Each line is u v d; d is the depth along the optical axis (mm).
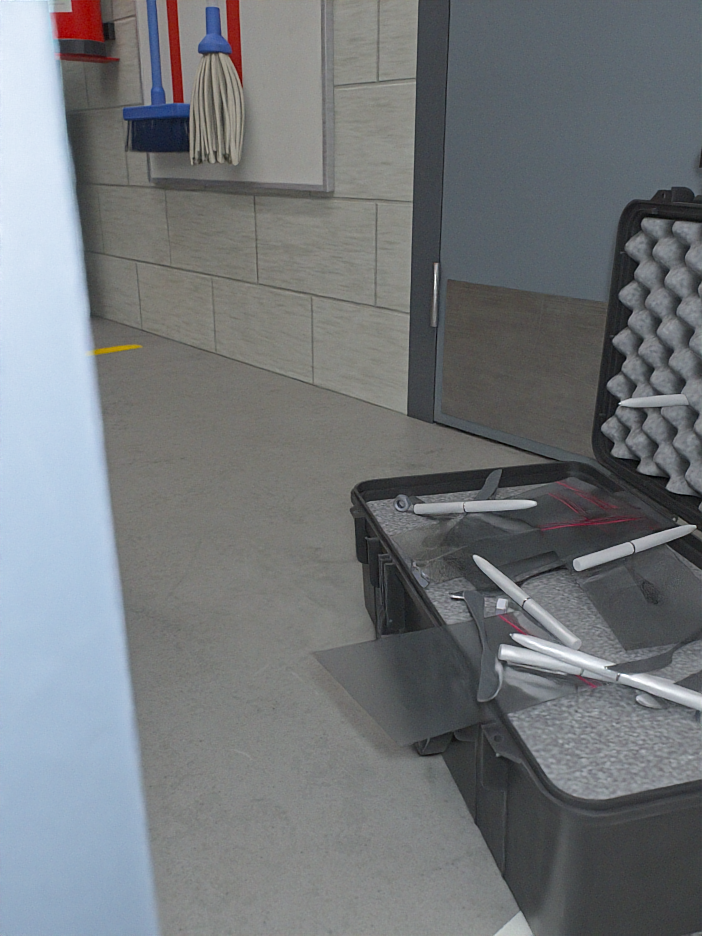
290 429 1528
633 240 847
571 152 1199
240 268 1924
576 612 673
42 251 128
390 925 543
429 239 1451
